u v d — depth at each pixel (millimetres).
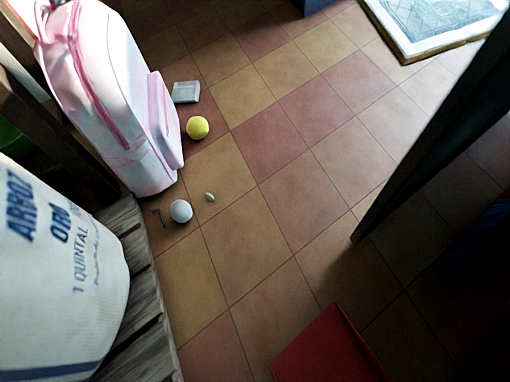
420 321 631
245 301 680
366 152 856
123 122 592
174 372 558
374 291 668
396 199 652
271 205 797
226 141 920
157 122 688
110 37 557
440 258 680
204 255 743
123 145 633
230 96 1017
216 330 655
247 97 1008
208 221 789
